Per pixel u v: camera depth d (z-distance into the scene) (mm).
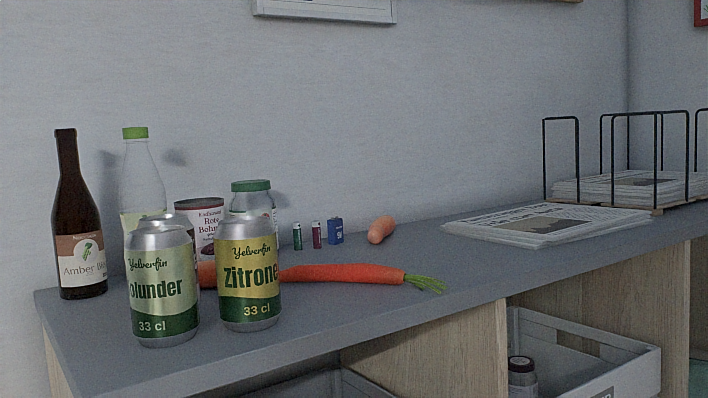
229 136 968
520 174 1393
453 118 1256
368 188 1139
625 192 1164
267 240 590
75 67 829
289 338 571
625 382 999
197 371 515
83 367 527
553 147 1457
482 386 791
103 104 854
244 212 884
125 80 869
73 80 829
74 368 526
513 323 1328
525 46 1372
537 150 1423
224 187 969
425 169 1220
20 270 808
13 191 796
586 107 1524
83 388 482
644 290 1098
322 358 1105
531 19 1377
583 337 1224
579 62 1494
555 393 1268
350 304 669
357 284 752
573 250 871
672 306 1056
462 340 814
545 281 787
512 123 1364
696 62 1470
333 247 994
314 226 982
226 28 953
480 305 776
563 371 1243
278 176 1025
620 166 1633
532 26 1381
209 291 759
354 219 1125
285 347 564
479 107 1298
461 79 1261
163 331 556
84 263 747
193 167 937
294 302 689
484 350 779
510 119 1359
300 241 983
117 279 854
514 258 842
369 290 721
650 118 1586
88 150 847
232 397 1004
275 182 1023
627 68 1619
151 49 887
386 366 981
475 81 1286
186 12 914
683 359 1051
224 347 557
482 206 1326
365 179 1133
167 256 551
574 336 1242
